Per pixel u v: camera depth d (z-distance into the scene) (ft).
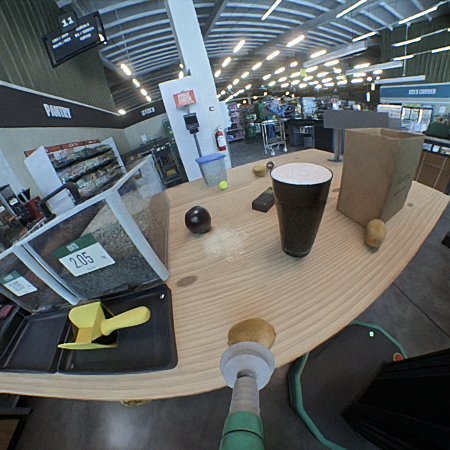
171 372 0.465
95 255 0.653
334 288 0.617
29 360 0.403
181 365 0.490
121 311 0.741
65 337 0.560
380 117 0.947
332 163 1.884
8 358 0.371
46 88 5.019
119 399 0.353
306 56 8.513
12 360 0.373
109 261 0.696
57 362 0.421
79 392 0.339
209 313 0.687
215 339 0.574
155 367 0.437
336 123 1.522
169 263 1.032
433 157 2.943
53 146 5.903
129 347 0.556
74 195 0.558
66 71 6.679
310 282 0.688
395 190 0.645
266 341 0.434
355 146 0.717
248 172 2.159
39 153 4.185
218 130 8.786
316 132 10.508
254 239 1.046
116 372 0.408
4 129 2.806
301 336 0.498
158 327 0.644
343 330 1.632
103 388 0.378
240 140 24.816
